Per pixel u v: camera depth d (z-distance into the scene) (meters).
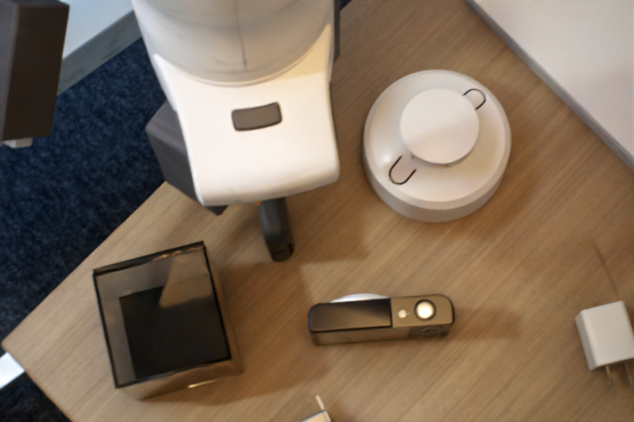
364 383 0.815
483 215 0.840
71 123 1.811
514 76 0.865
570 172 0.845
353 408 0.811
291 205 0.849
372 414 0.810
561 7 0.857
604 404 0.803
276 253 0.805
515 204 0.841
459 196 0.806
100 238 1.764
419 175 0.806
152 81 1.822
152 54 0.524
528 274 0.828
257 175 0.507
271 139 0.507
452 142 0.790
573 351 0.813
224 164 0.507
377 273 0.834
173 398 0.819
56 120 1.814
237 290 0.836
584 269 0.827
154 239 0.848
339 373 0.818
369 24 0.880
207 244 0.845
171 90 0.509
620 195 0.839
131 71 1.827
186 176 0.598
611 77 0.842
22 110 0.625
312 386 0.816
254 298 0.834
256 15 0.455
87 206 1.777
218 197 0.511
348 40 0.878
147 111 1.810
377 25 0.880
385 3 0.884
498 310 0.823
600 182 0.842
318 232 0.843
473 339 0.819
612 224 0.834
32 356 0.831
